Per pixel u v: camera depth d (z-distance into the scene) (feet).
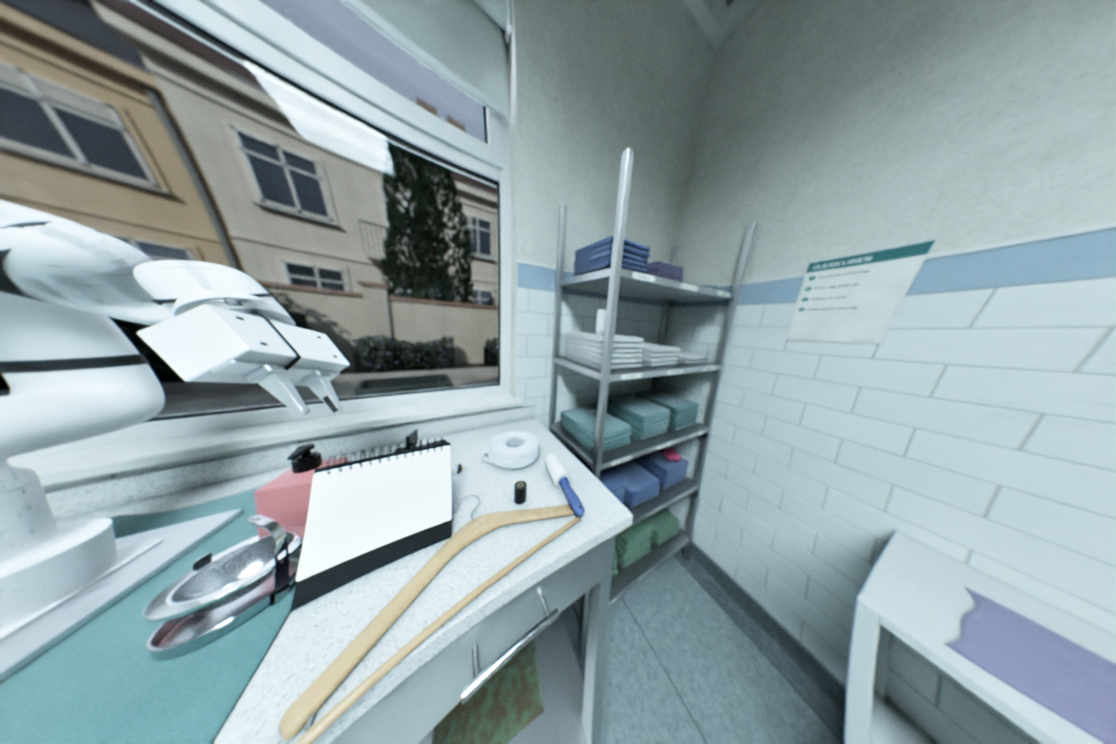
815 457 3.185
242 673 1.197
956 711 2.844
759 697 3.352
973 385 2.466
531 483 2.222
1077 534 2.328
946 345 2.529
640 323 4.548
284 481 1.597
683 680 3.331
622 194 2.215
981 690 1.824
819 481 3.184
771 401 3.488
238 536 1.745
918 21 2.776
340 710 1.055
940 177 2.579
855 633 2.127
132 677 1.252
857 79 2.977
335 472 1.429
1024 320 2.339
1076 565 2.353
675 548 4.364
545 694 2.564
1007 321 2.374
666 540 4.496
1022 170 2.375
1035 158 2.354
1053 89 2.356
